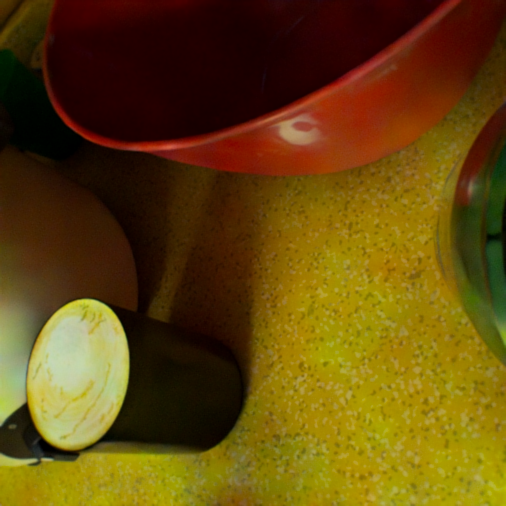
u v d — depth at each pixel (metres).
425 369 0.271
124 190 0.441
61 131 0.473
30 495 0.392
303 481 0.285
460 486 0.242
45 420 0.259
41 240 0.305
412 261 0.294
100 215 0.378
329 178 0.340
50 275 0.304
